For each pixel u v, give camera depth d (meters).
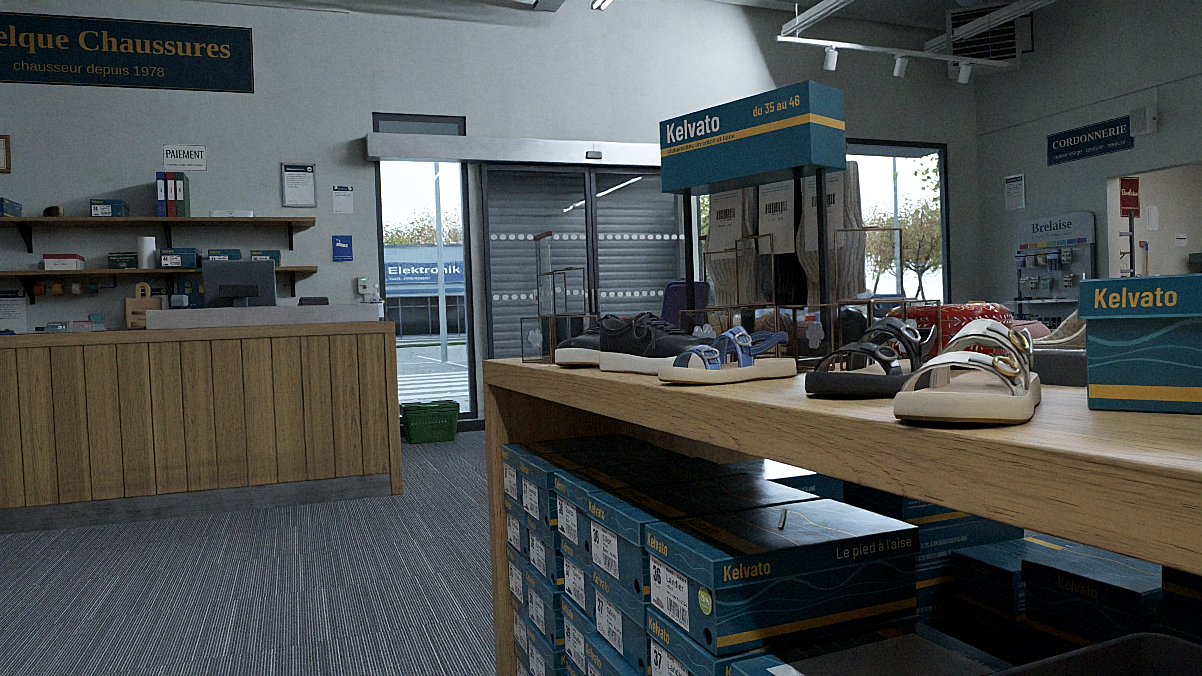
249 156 6.127
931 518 1.503
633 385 1.112
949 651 0.959
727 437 0.875
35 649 2.290
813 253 1.457
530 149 6.730
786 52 7.789
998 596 1.408
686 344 1.211
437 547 3.256
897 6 8.062
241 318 4.030
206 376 3.971
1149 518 0.437
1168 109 6.692
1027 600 1.294
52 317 5.680
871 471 0.655
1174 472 0.423
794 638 1.014
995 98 8.381
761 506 1.238
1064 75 7.604
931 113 8.422
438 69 6.622
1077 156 7.520
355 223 6.409
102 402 3.811
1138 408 0.632
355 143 6.400
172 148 5.935
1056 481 0.492
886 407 0.732
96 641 2.344
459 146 6.521
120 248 5.827
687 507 1.243
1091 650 0.736
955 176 8.545
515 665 1.988
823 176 1.345
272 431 4.082
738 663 0.955
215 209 6.049
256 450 4.056
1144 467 0.439
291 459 4.115
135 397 3.861
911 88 8.326
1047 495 0.499
